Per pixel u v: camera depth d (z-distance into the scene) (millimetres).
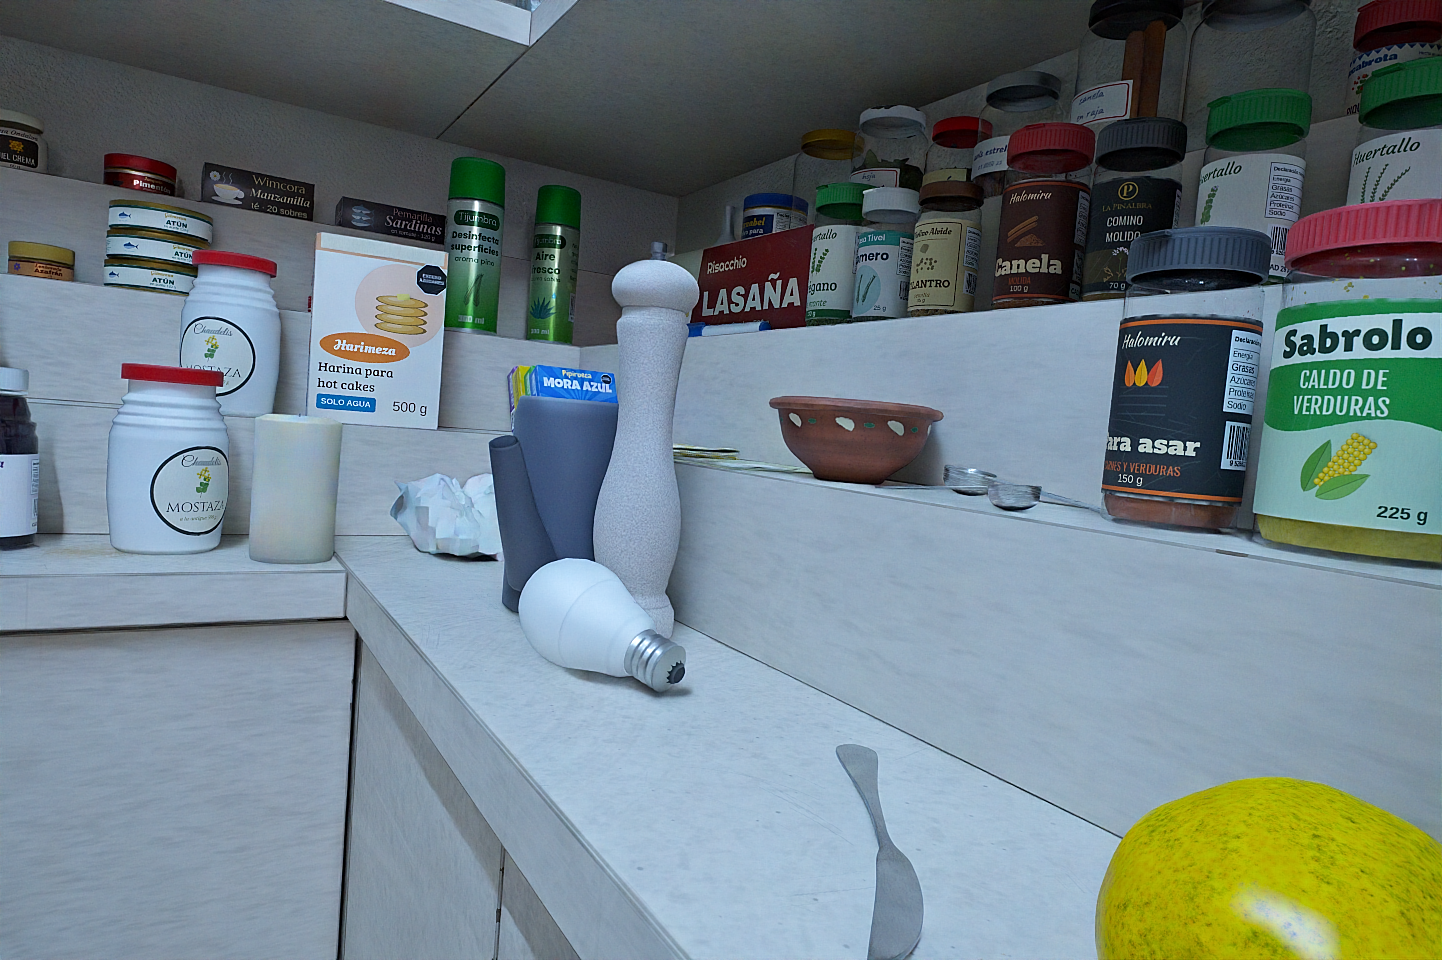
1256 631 285
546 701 423
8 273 793
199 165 1031
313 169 1095
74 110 966
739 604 548
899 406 497
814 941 241
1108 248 502
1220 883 169
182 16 842
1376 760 255
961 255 607
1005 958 241
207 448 707
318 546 717
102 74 975
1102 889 196
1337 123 476
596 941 275
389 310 884
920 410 504
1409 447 282
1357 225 290
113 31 893
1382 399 284
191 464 697
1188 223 545
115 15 853
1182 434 354
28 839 621
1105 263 503
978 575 385
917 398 582
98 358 833
